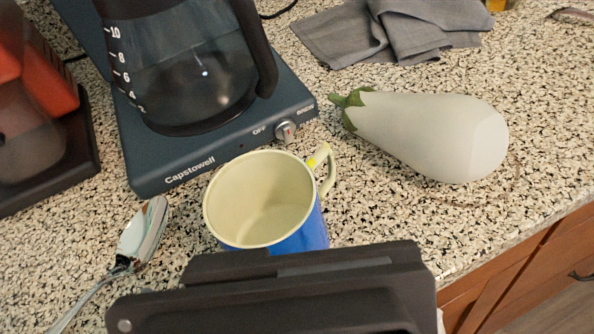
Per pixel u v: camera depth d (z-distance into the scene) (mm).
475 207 316
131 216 378
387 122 327
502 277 506
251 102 392
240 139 373
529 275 594
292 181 311
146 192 365
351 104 358
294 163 286
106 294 327
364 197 343
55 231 384
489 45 446
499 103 385
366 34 500
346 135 395
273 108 383
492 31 462
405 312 102
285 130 369
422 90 418
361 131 358
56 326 307
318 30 529
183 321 109
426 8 478
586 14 429
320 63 483
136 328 117
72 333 310
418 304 115
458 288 432
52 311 326
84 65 592
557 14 460
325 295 113
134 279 332
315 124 414
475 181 332
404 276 113
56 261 359
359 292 113
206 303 115
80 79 567
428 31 459
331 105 429
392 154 341
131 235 349
